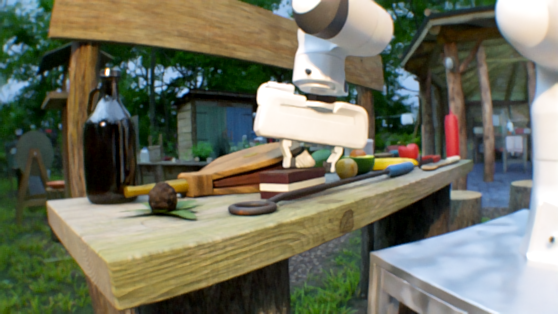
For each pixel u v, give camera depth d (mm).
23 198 2607
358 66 1292
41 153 2840
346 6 424
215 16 785
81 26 537
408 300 403
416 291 388
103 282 236
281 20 964
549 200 327
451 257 430
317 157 924
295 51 1008
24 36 14373
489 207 2993
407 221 1056
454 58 3819
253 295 392
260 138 8795
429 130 5785
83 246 276
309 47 550
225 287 373
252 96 9572
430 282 359
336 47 535
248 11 867
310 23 444
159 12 670
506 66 7357
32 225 2822
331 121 577
